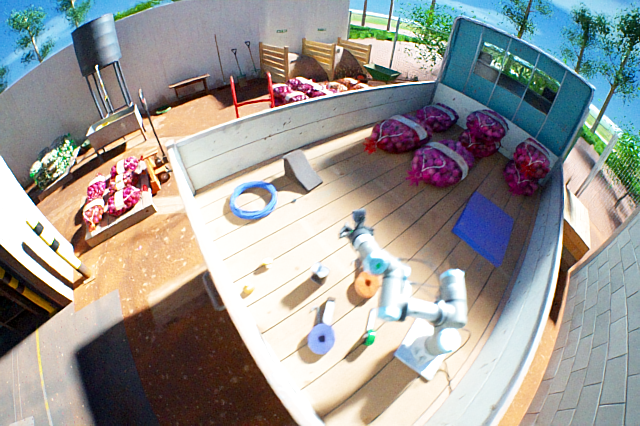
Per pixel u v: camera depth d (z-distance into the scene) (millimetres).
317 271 920
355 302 933
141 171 2337
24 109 1740
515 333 590
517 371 398
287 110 1397
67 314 1272
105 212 2009
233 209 1219
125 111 3028
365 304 926
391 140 1592
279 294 947
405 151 1750
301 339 821
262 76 5425
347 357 775
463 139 1764
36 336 941
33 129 2176
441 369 716
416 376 708
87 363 1043
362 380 712
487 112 1636
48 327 1085
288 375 723
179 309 1565
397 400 649
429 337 715
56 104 2413
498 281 976
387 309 508
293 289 966
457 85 2122
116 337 1293
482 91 1899
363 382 707
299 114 1479
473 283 979
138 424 858
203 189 1367
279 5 4277
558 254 650
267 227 1188
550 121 1354
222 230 1161
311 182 1389
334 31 5674
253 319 865
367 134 1895
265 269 1025
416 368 721
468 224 1177
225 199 1314
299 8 4598
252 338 494
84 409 733
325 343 786
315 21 5123
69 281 1455
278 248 1105
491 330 801
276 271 1021
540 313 513
